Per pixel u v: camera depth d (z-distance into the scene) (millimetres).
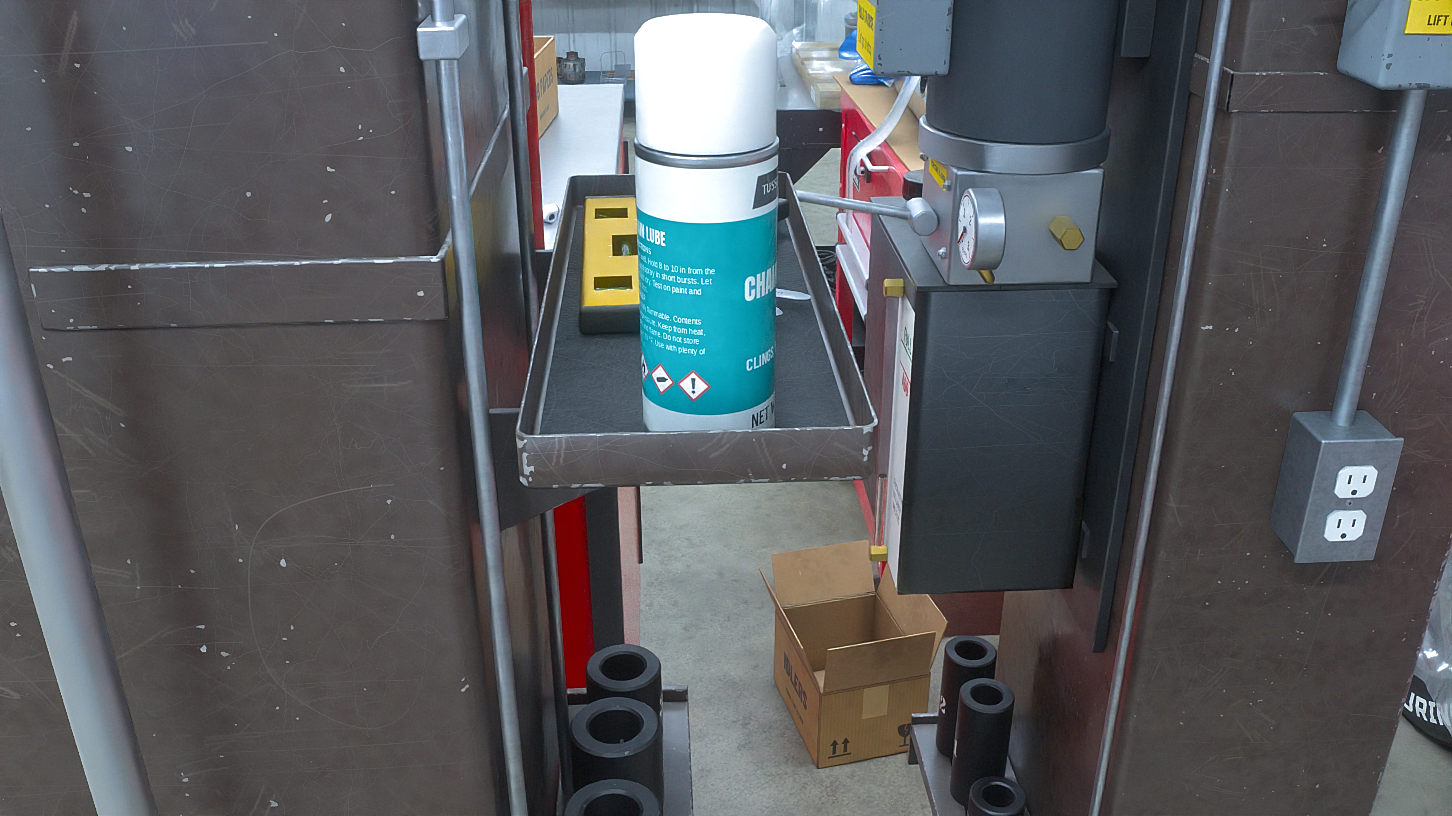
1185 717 1189
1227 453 1065
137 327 563
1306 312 1012
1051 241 1097
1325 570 1124
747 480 605
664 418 622
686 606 2766
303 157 537
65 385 576
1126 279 1119
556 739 1064
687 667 2574
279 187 542
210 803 687
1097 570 1215
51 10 505
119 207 541
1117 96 1127
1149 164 1058
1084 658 1302
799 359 728
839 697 2242
